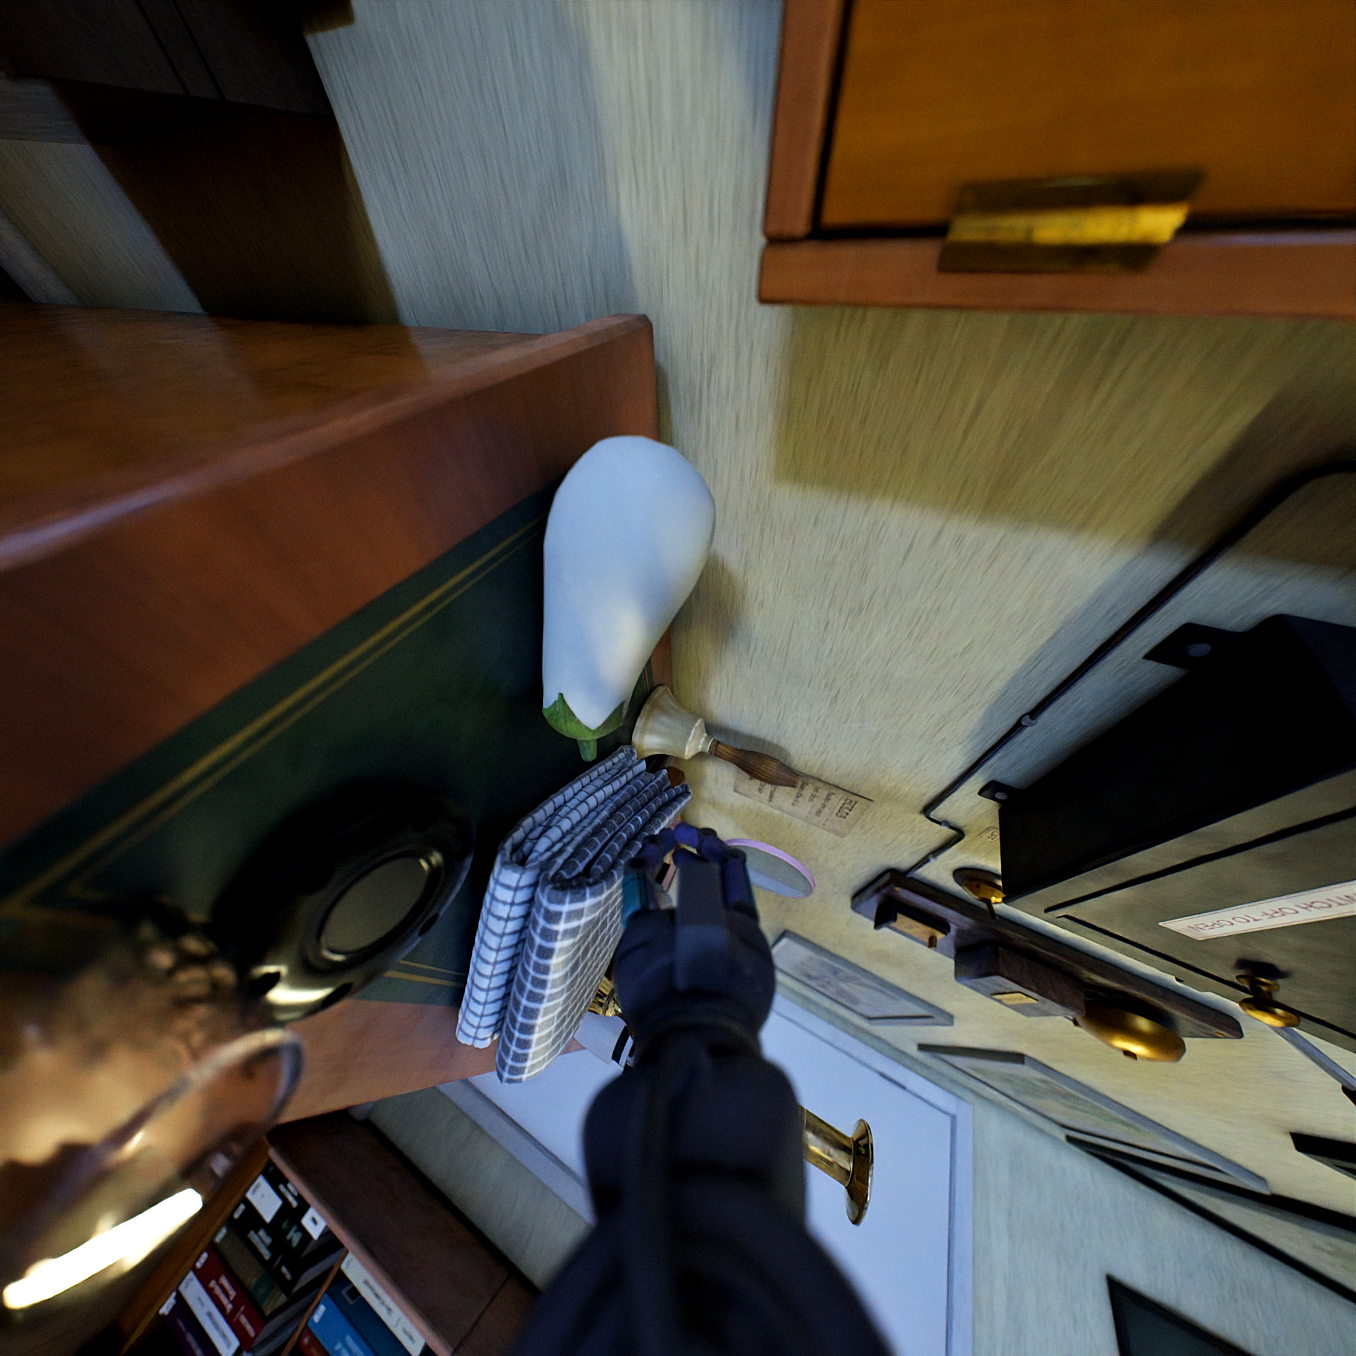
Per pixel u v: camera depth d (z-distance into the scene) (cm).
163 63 19.0
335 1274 101.6
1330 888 20.4
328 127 25.1
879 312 20.0
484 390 14.7
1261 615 21.5
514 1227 130.7
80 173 36.4
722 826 76.8
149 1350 98.1
